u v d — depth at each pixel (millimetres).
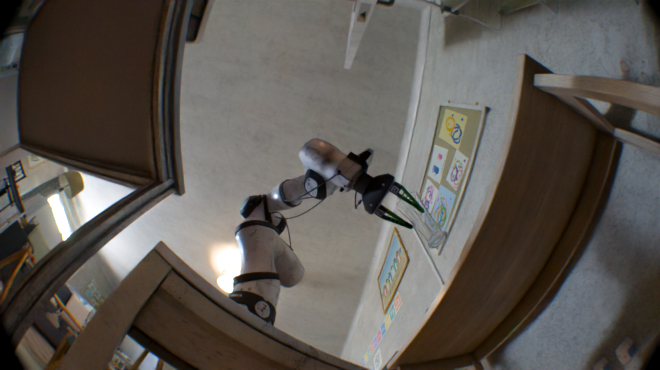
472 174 1001
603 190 279
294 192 777
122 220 213
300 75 1852
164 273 157
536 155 303
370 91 1901
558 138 287
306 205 2342
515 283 438
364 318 2695
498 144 805
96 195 2399
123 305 101
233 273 2453
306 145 574
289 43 1736
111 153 317
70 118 276
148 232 2600
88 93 260
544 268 422
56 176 1902
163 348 284
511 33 629
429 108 1609
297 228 2455
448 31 1235
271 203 825
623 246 178
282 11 1612
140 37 235
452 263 1054
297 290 2865
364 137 2063
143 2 206
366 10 417
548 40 430
